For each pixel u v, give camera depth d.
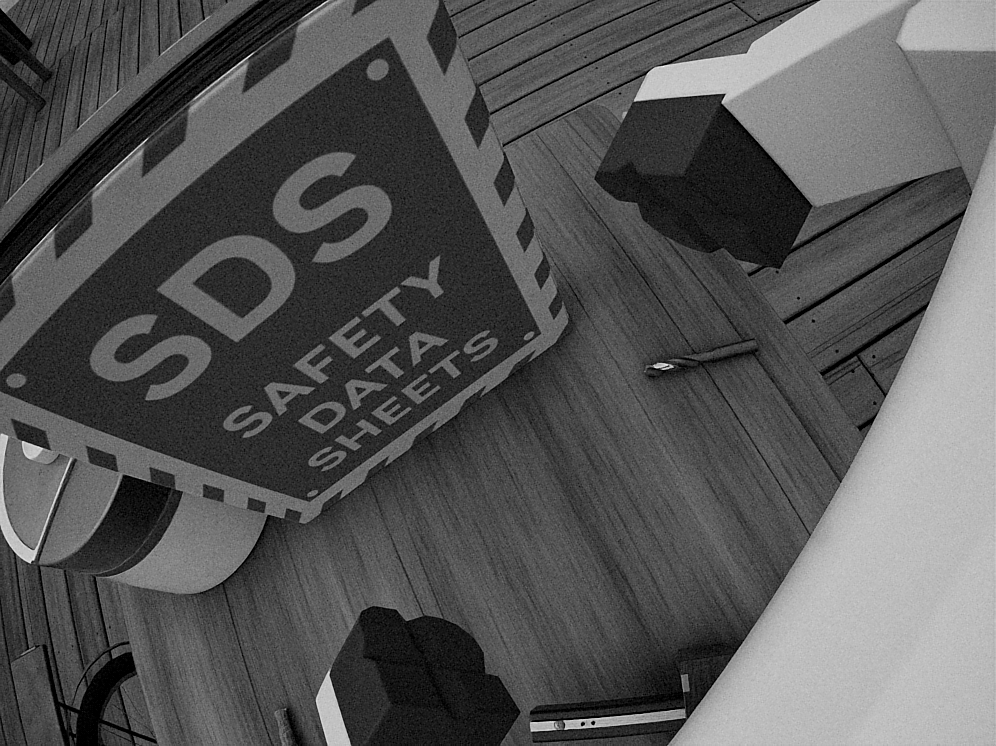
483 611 0.393
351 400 0.352
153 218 0.188
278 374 0.295
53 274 0.177
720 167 0.052
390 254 0.276
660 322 0.433
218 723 0.407
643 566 0.378
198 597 0.449
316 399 0.331
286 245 0.236
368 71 0.195
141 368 0.236
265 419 0.317
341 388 0.337
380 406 0.376
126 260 0.194
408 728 0.058
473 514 0.418
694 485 0.387
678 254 0.448
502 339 0.397
